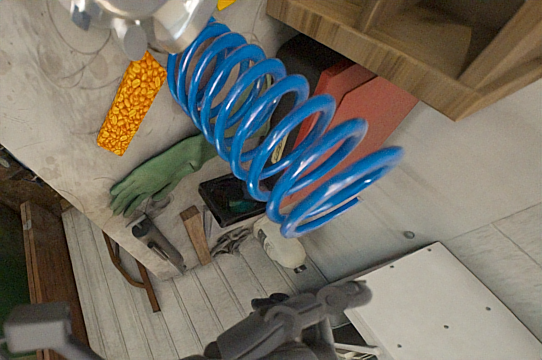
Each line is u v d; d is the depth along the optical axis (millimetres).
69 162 288
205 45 224
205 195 423
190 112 216
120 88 226
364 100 231
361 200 152
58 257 1145
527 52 97
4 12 156
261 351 109
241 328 121
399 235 442
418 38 133
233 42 178
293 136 292
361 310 380
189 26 109
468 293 335
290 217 136
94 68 208
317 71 216
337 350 482
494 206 283
